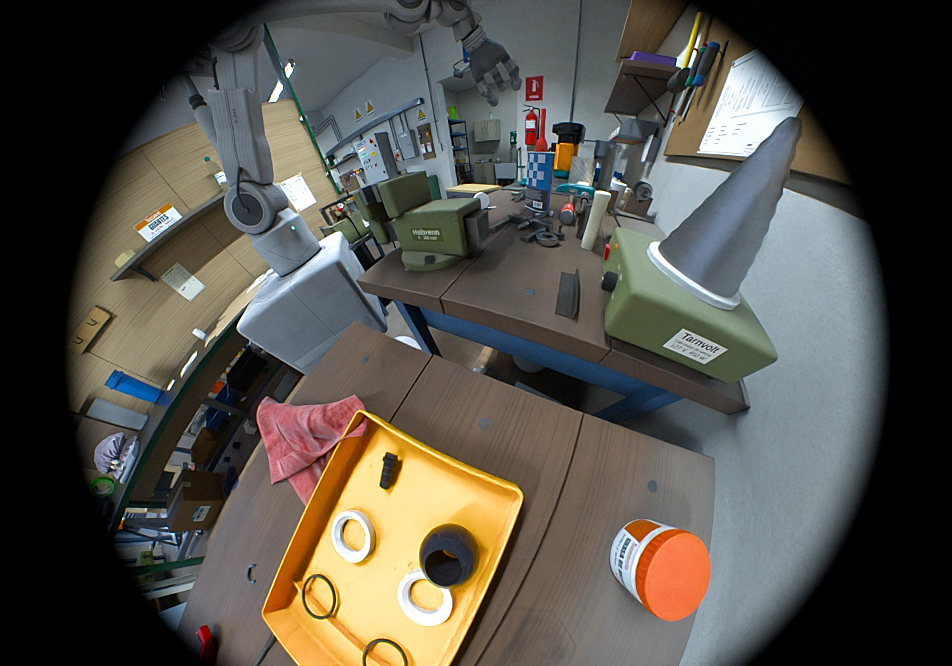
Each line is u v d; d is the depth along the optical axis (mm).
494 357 966
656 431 262
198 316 512
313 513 123
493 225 358
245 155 124
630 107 443
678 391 155
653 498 119
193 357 402
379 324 500
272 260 279
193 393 528
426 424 197
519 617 79
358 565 108
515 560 112
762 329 77
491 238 340
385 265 327
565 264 265
